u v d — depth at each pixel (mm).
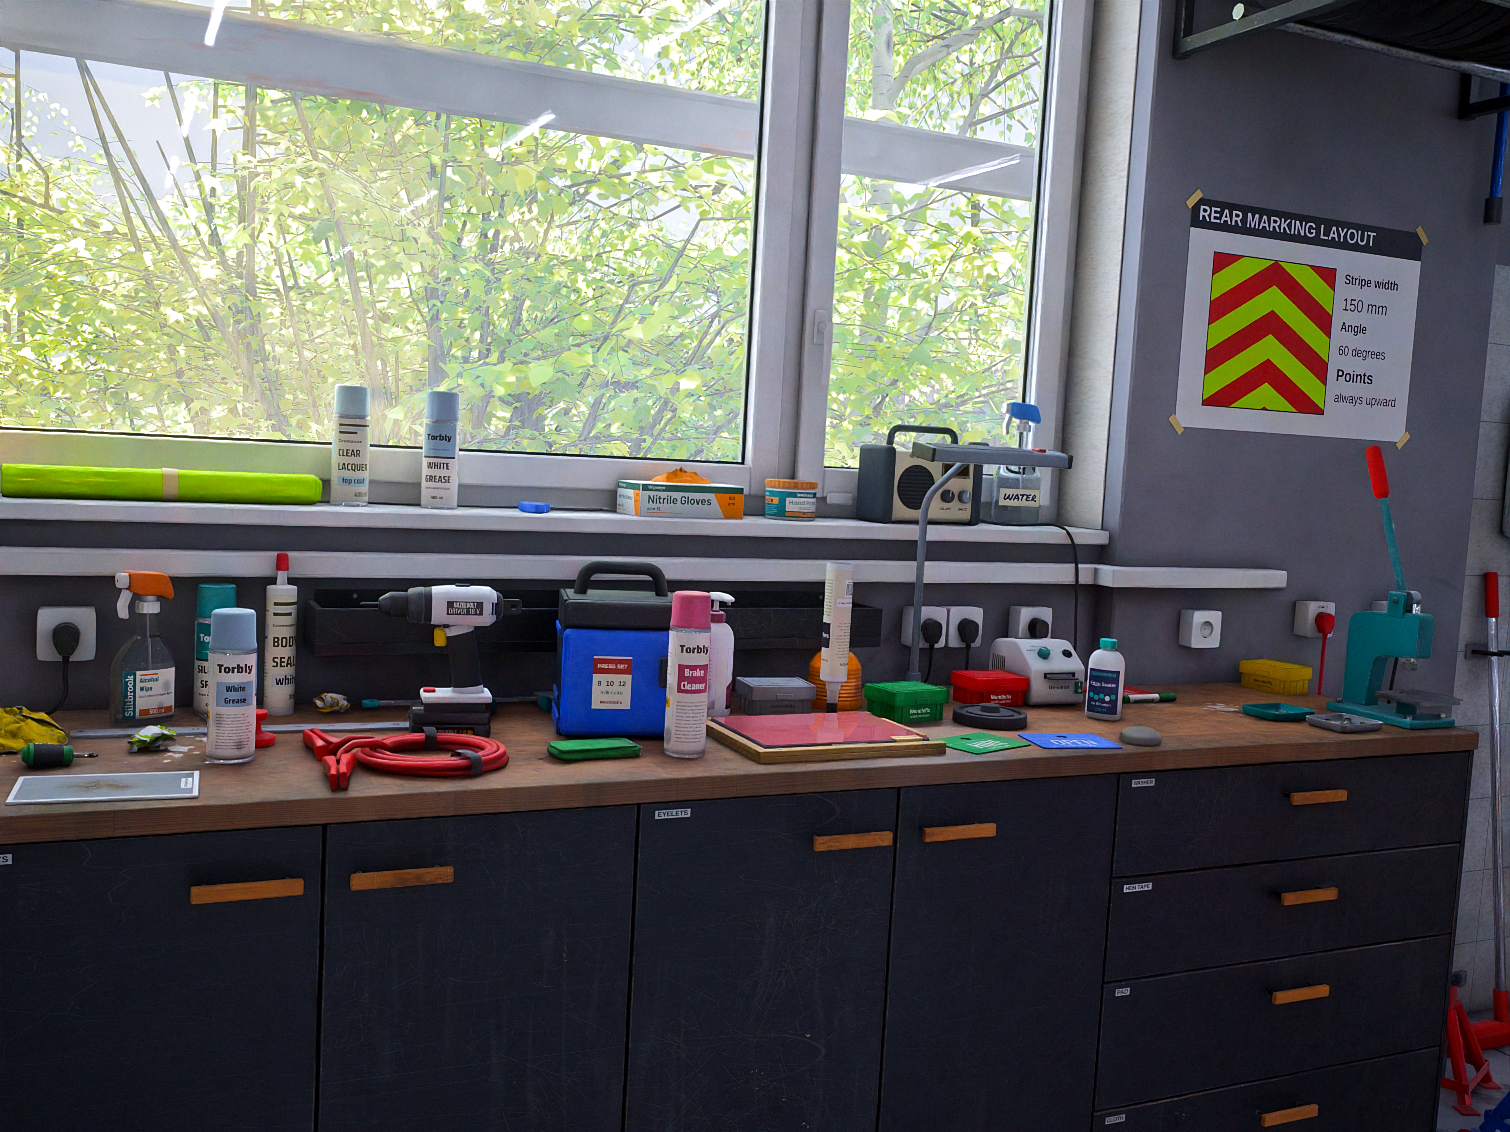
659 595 2337
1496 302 3553
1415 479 3408
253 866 1792
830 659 2499
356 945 1858
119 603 2138
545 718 2385
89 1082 1734
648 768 2063
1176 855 2457
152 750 2008
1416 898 2733
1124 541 3047
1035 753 2317
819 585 2805
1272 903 2568
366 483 2478
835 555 2814
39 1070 1708
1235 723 2692
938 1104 2291
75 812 1683
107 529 2244
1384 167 3262
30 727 1981
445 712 2175
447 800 1874
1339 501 3308
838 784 2131
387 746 1997
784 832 2117
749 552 2732
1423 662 3485
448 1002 1920
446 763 1938
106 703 2269
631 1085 2051
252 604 2350
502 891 1937
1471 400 3464
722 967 2095
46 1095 1714
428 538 2464
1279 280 3158
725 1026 2108
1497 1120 3027
